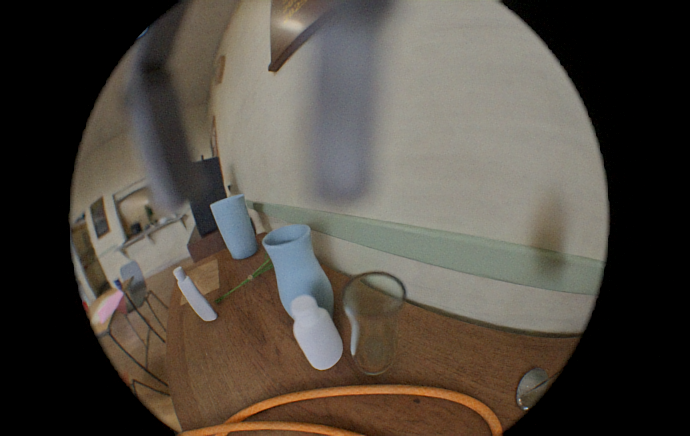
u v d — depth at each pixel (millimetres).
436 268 216
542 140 57
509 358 70
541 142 59
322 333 134
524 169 89
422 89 139
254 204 730
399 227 225
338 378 141
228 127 832
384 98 179
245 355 169
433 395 83
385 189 238
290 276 183
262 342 199
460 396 63
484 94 90
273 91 345
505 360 72
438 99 133
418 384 109
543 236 82
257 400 98
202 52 750
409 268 254
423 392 91
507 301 129
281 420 75
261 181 602
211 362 137
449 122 137
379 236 256
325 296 207
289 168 411
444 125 143
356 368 153
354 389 116
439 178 174
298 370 154
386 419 74
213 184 743
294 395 109
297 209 420
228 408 69
